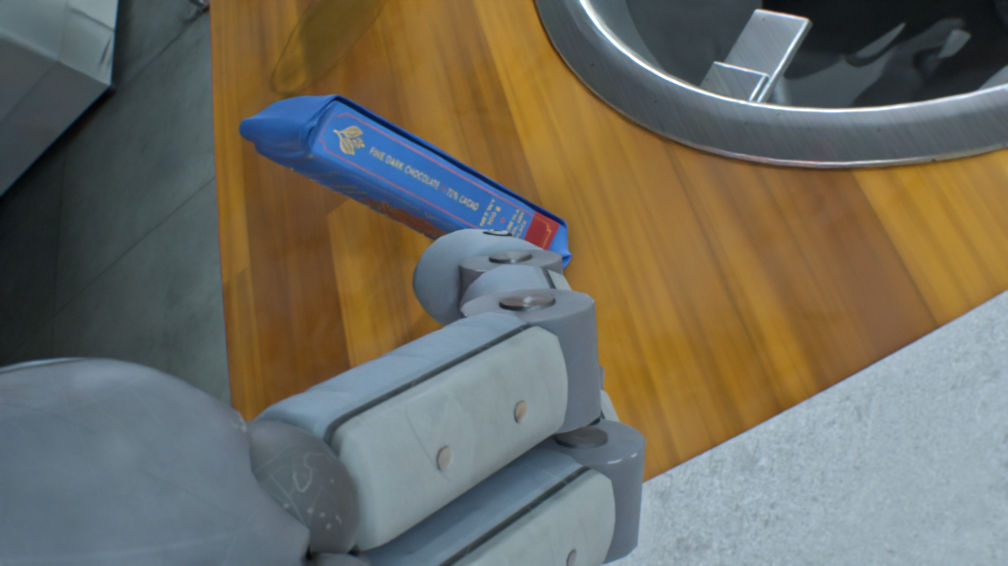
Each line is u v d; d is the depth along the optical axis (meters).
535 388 0.101
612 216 0.394
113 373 0.075
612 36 0.429
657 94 0.399
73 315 2.320
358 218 0.492
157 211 2.246
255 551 0.071
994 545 0.257
